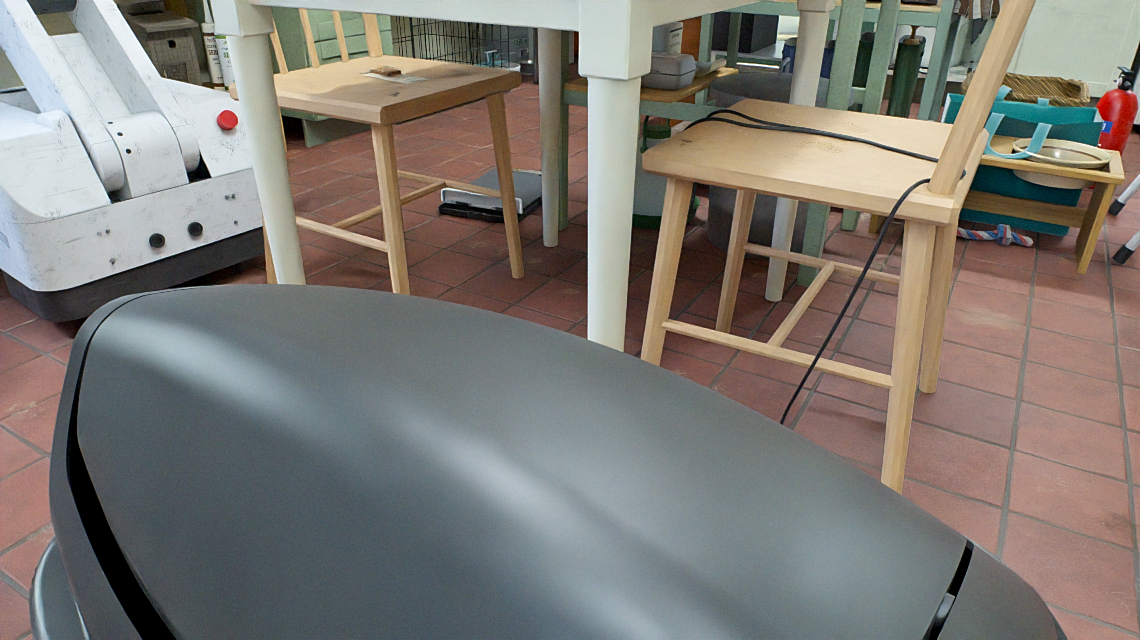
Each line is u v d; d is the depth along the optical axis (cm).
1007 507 104.6
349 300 27.6
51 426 118.8
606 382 23.4
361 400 19.5
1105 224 204.7
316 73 145.4
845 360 139.2
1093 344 145.3
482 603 16.0
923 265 88.7
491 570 16.0
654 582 15.3
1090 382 133.0
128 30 149.9
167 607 21.3
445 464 17.6
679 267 175.7
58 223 133.3
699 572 15.7
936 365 126.9
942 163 82.5
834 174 90.0
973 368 137.2
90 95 152.6
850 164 93.8
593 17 71.7
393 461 18.0
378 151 126.3
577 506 16.7
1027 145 184.8
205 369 22.4
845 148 100.5
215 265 160.3
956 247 188.3
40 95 142.7
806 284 166.2
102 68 156.5
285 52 250.7
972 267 177.4
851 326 151.3
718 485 19.0
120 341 26.0
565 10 74.9
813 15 132.5
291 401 20.1
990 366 137.8
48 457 112.3
